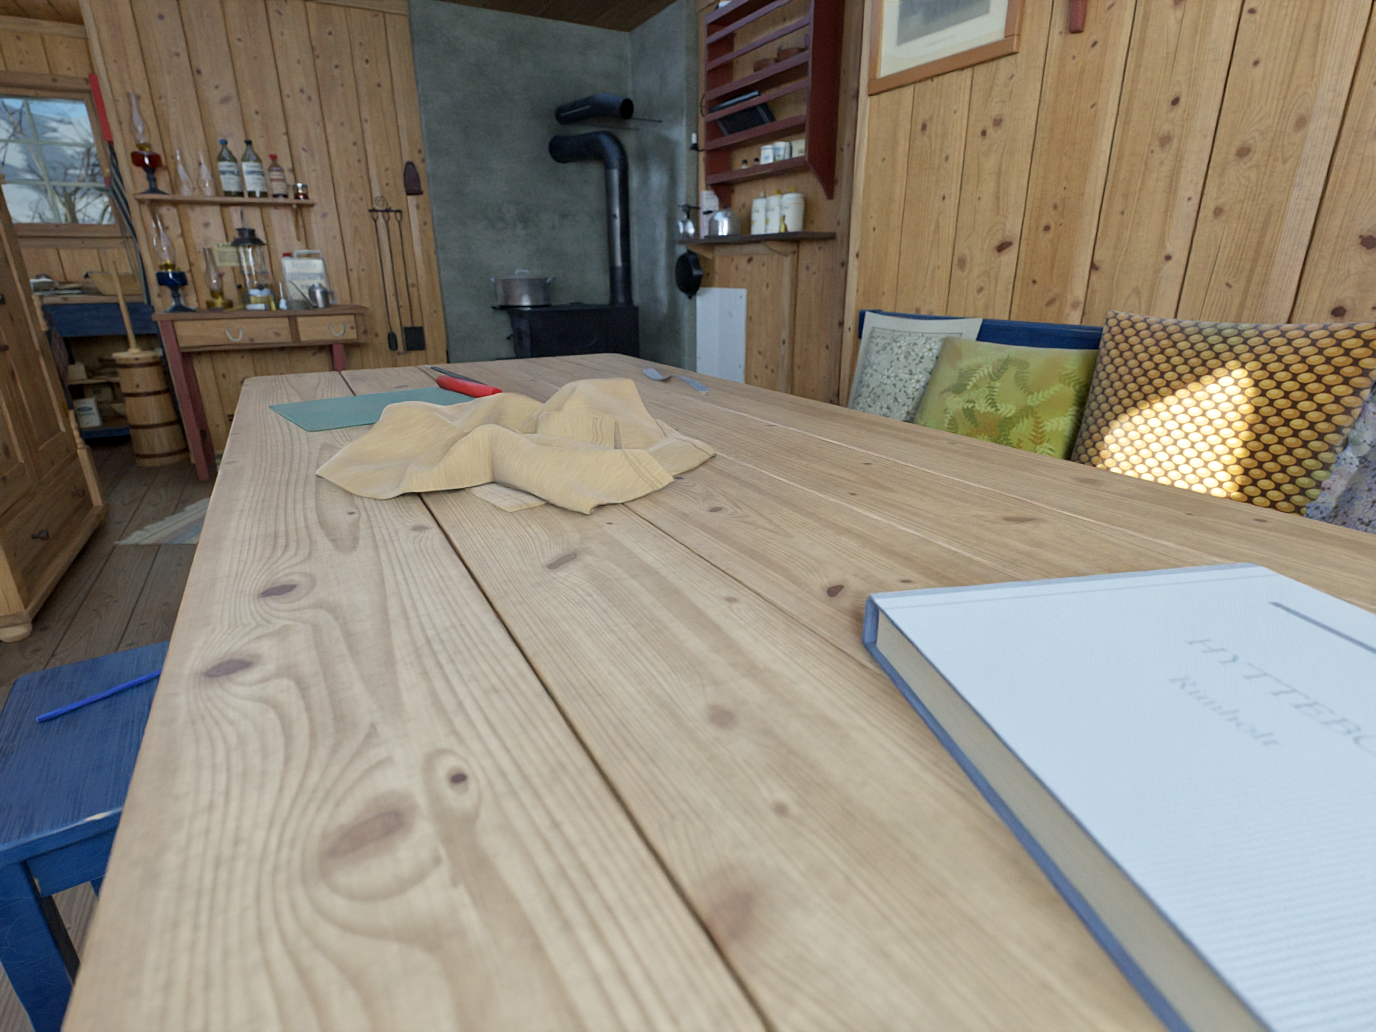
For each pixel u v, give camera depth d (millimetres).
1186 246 1234
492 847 222
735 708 293
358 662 328
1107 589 333
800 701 297
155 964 184
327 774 255
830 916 198
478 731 279
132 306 3715
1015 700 248
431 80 3541
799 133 2984
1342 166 1031
